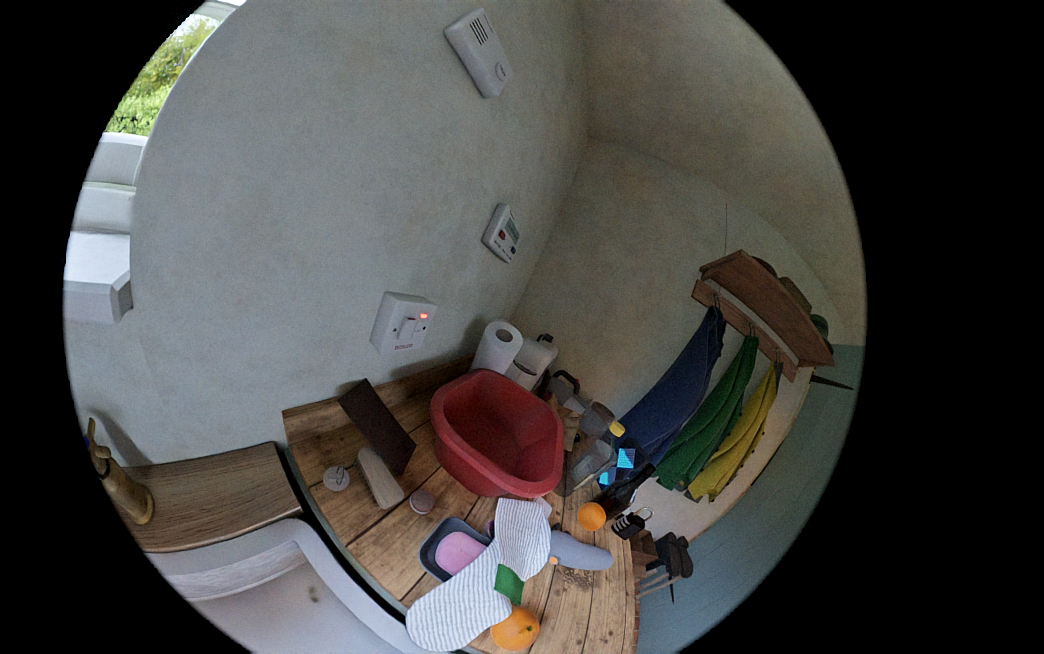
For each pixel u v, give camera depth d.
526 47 0.135
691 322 0.455
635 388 0.571
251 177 0.064
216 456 0.070
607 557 0.095
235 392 0.101
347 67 0.060
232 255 0.076
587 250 0.708
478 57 0.101
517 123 0.248
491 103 0.184
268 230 0.095
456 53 0.101
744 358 0.236
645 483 0.447
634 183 0.569
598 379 0.661
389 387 0.315
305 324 0.158
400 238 0.213
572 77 0.271
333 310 0.182
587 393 0.679
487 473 0.181
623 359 0.613
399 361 0.331
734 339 0.317
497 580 0.079
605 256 0.667
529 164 0.355
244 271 0.089
